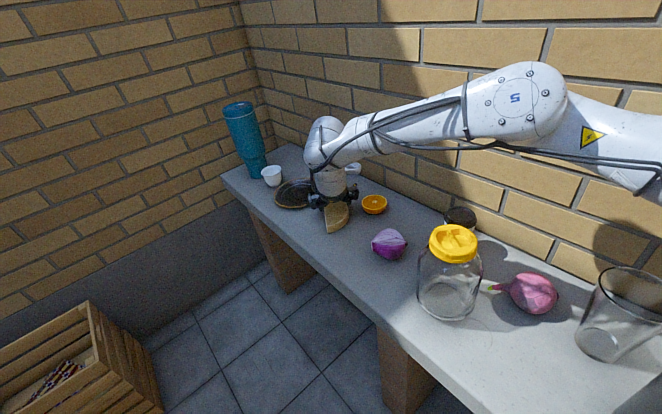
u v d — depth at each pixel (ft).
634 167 0.924
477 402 1.484
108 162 3.327
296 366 3.871
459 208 2.104
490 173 2.056
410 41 2.038
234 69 3.806
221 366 4.002
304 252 2.509
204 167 4.056
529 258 2.092
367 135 1.498
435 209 2.653
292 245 2.688
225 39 3.600
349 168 2.299
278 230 2.809
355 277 2.162
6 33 2.494
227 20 3.536
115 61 3.018
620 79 1.333
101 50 2.919
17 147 2.804
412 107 1.291
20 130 2.772
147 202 3.763
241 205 4.681
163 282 4.328
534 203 1.915
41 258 3.272
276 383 3.736
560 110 1.013
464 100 1.156
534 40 1.506
